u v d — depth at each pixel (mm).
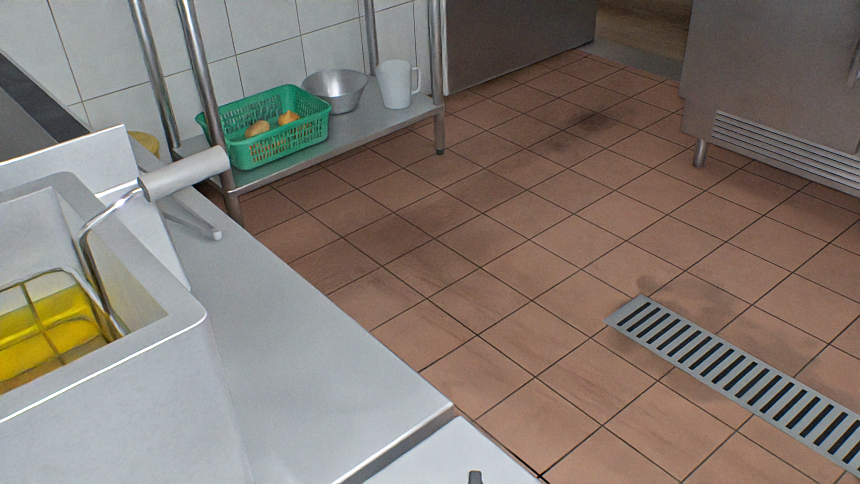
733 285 2047
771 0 2057
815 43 2014
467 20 2966
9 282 666
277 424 721
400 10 2850
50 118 897
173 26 2313
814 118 2098
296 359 792
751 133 2318
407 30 2913
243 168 2263
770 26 2088
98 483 512
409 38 2936
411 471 671
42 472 480
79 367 479
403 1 2842
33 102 937
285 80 2650
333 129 2475
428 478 664
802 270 2087
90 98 2243
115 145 744
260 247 961
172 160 2443
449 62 3002
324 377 769
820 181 2212
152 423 520
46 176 682
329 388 757
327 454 690
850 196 2375
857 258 2120
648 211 2355
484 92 3124
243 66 2522
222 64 2470
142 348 491
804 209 2327
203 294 888
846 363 1797
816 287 2026
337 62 2762
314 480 667
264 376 774
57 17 2095
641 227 2286
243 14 2445
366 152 2746
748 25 2134
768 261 2125
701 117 2430
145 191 594
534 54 3292
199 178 613
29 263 685
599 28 3662
